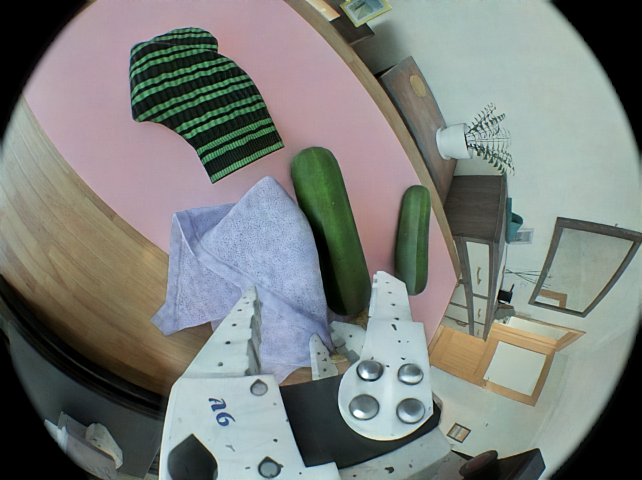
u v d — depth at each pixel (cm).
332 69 18.0
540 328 233.2
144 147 10.1
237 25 11.2
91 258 8.7
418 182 29.8
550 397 92.0
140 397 9.5
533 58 22.5
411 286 23.2
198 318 12.5
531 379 128.7
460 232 75.8
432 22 38.8
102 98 6.7
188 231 12.3
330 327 11.6
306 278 12.2
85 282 8.3
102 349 8.8
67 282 7.1
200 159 12.7
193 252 12.4
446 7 29.5
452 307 140.7
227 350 5.7
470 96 57.1
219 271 12.6
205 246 12.6
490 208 70.4
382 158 24.0
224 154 13.5
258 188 13.3
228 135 13.3
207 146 12.6
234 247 12.9
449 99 65.3
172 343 13.0
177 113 10.6
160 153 11.0
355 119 20.7
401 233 25.6
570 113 24.2
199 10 8.5
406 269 23.8
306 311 11.4
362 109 21.2
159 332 12.3
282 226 13.5
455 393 214.5
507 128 55.2
